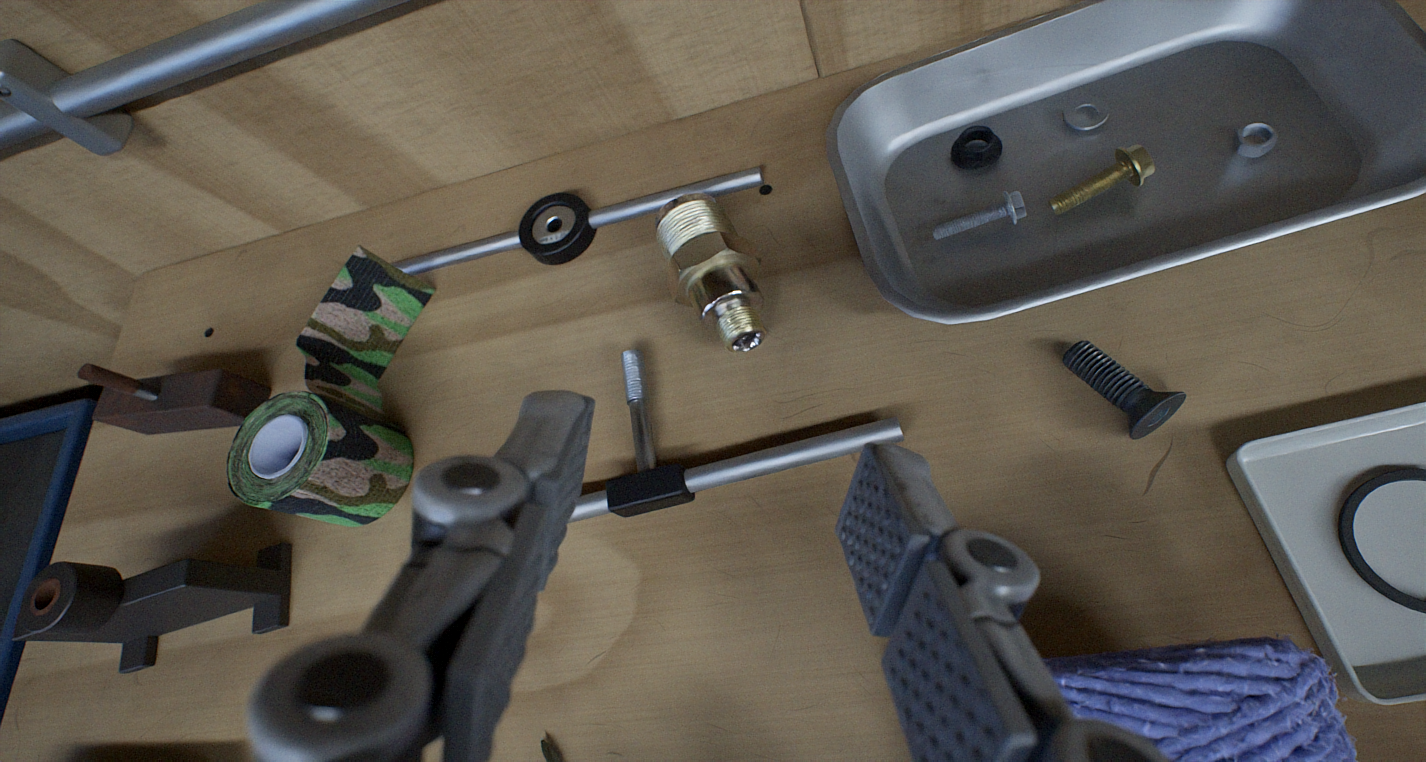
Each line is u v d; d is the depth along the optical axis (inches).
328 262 16.05
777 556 10.59
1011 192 11.71
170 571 11.31
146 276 17.84
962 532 4.84
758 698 9.92
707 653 10.35
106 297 19.01
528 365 13.30
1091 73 12.06
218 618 13.14
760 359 11.93
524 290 14.03
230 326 16.18
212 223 16.61
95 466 15.70
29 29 11.75
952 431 10.55
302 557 13.12
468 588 3.48
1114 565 9.28
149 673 13.12
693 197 12.09
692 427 11.82
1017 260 11.23
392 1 10.95
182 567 11.27
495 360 13.57
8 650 16.59
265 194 15.85
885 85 11.97
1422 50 9.50
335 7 10.94
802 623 10.13
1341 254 9.92
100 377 13.25
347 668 2.86
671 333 12.65
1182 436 9.63
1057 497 9.79
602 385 12.65
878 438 10.35
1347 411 9.18
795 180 13.14
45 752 13.12
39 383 23.17
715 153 13.95
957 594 4.24
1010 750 3.35
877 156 12.57
